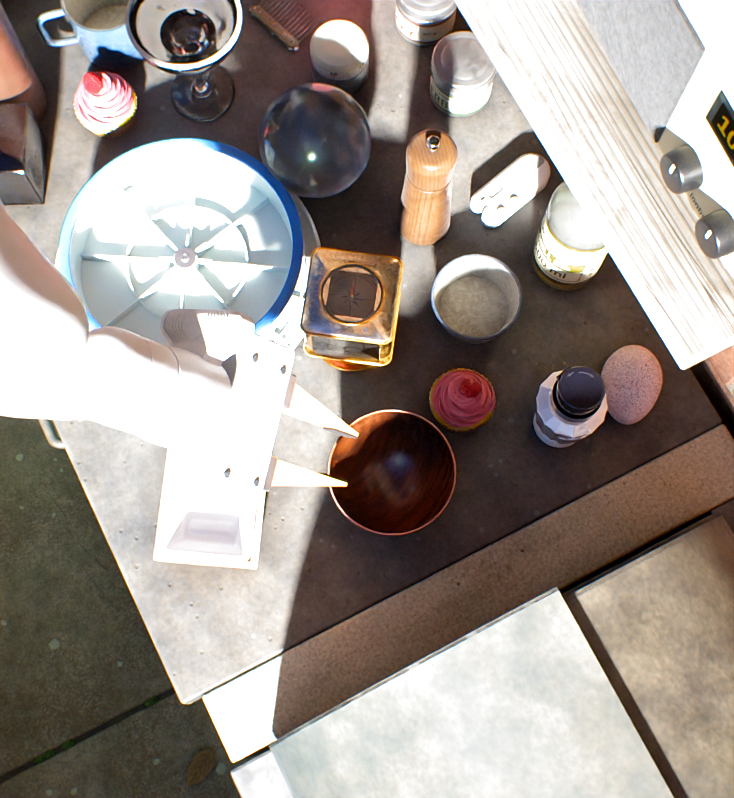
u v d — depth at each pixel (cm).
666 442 114.9
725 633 89.9
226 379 87.5
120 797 190.0
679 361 74.7
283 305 111.1
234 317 86.2
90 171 122.5
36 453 205.9
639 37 70.4
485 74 118.9
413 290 119.1
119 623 197.7
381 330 106.2
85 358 80.6
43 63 126.1
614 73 78.9
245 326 86.5
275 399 92.4
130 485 113.2
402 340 117.6
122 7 127.6
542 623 84.9
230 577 110.8
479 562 111.4
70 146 123.3
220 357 87.9
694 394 116.3
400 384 116.3
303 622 109.7
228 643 109.1
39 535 201.8
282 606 110.1
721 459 114.5
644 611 87.7
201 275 115.1
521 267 120.0
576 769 82.4
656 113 72.3
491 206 119.2
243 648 109.0
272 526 112.2
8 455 205.7
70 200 121.6
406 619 109.9
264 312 116.0
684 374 116.9
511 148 123.8
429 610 110.1
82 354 80.9
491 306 118.2
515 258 120.2
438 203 111.7
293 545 111.7
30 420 207.6
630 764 82.2
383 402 115.8
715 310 74.2
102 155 123.1
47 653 196.2
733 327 73.8
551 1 80.4
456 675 85.1
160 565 111.1
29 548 201.2
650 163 77.0
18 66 114.8
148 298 116.3
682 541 92.5
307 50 126.8
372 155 123.4
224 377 87.4
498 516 112.7
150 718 193.6
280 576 110.9
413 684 86.2
